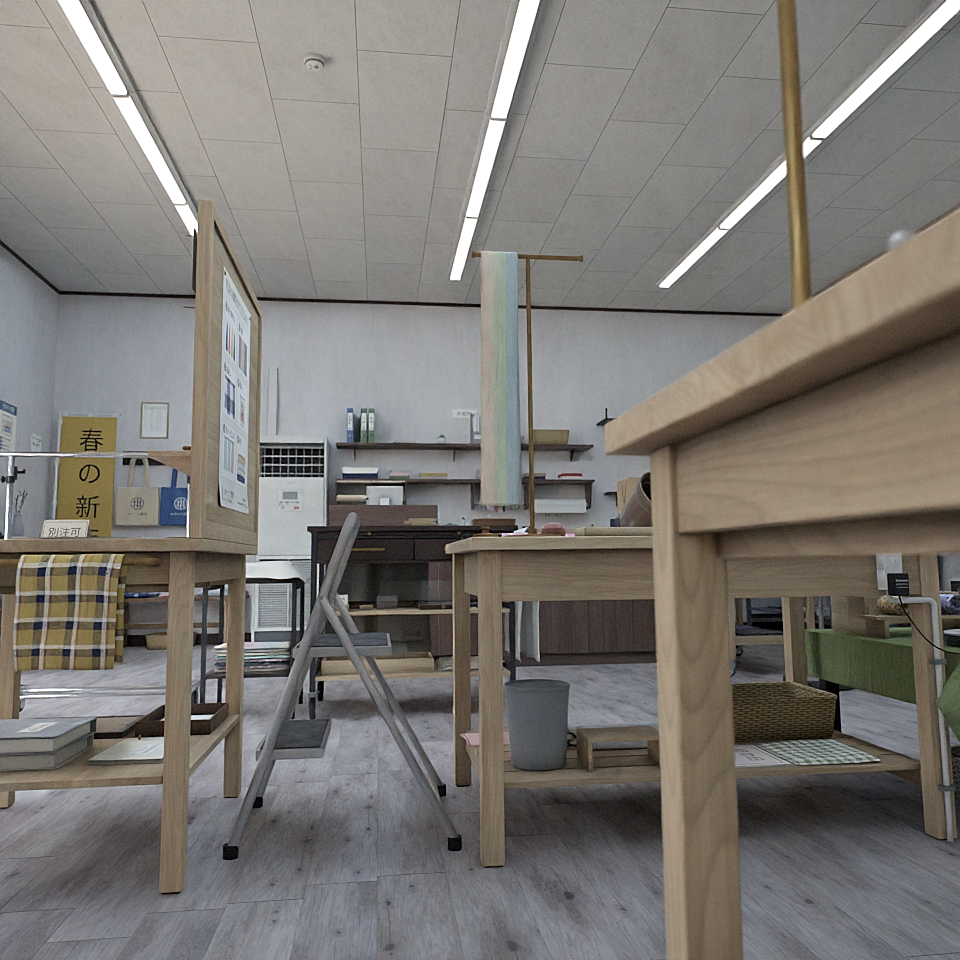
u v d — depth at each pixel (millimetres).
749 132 4582
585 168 4981
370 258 6413
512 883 1708
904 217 5747
